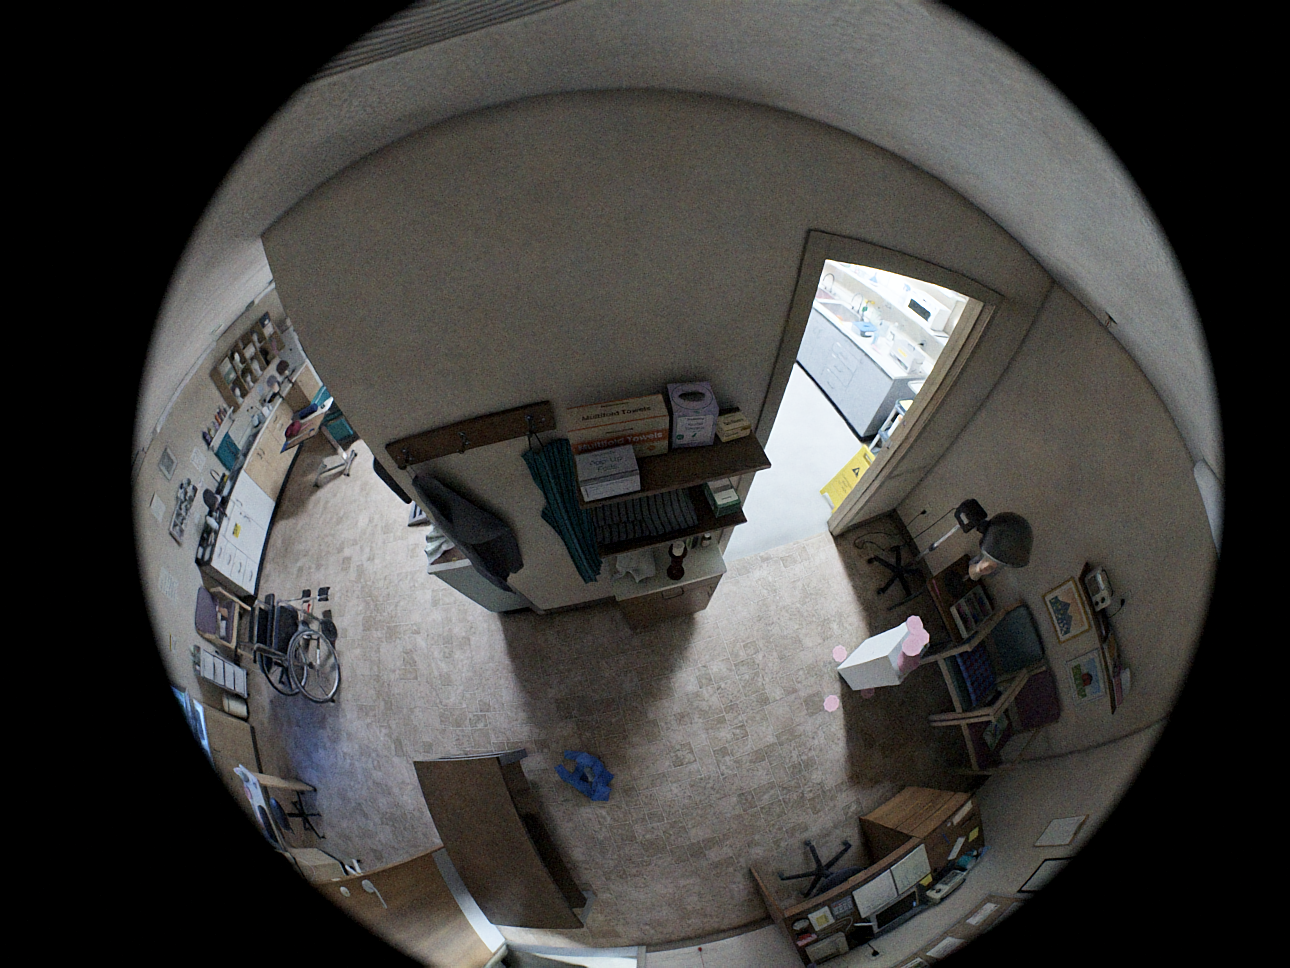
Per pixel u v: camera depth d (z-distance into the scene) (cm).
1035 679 103.3
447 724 147.9
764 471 287.4
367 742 118.4
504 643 189.6
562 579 165.9
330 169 12.9
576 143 34.5
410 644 175.9
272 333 198.5
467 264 45.5
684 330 74.0
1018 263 67.4
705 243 57.3
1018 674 114.0
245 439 173.4
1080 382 79.3
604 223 48.9
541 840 101.8
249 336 144.2
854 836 110.7
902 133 23.9
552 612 205.0
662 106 31.8
